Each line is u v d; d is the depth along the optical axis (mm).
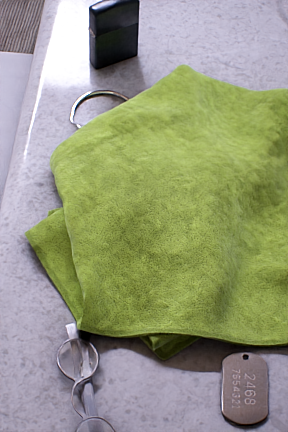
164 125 807
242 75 873
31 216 783
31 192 796
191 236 745
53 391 700
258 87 865
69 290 743
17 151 824
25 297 742
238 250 759
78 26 902
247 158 800
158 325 717
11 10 2158
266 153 805
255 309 738
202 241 743
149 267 739
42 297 742
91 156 781
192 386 705
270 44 895
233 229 763
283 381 709
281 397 702
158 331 713
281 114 824
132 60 880
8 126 864
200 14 914
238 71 875
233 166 790
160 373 710
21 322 730
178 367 713
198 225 749
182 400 698
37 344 720
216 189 770
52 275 749
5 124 865
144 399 698
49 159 816
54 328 728
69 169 774
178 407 695
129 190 762
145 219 751
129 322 724
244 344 719
